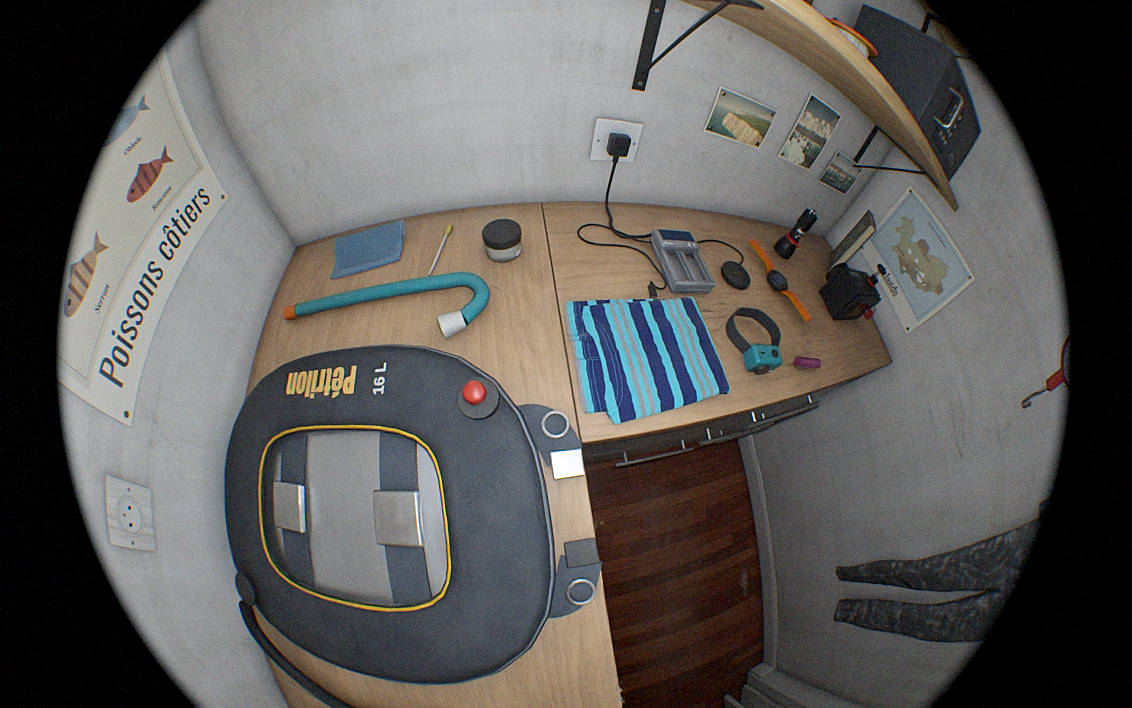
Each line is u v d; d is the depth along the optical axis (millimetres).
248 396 272
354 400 291
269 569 176
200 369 198
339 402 287
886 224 404
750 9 98
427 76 258
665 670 725
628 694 665
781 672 540
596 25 223
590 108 356
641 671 729
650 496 1096
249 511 201
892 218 377
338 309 384
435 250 447
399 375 310
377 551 245
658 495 1099
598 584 264
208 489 171
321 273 414
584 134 401
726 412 366
